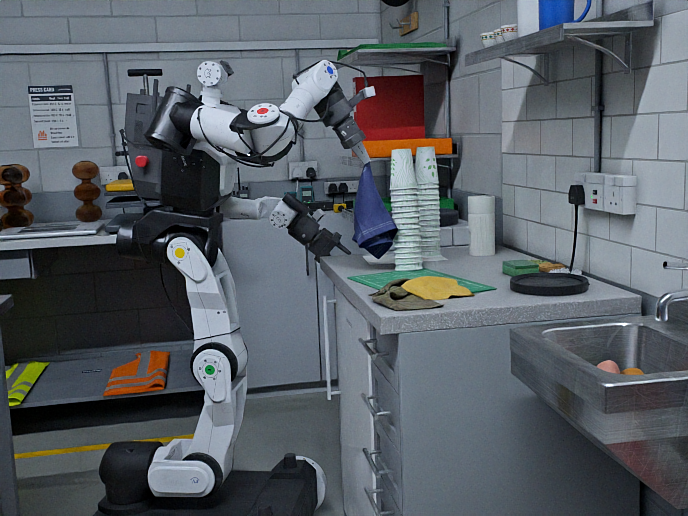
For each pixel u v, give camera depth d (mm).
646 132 1753
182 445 2549
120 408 3884
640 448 1307
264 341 3857
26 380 3633
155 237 2300
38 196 3971
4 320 4031
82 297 4082
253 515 2285
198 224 2272
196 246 2279
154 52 3968
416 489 1754
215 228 2329
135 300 4131
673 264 1476
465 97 2915
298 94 2021
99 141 3984
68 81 3917
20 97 3889
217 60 4027
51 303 4059
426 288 1877
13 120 3899
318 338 3903
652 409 1295
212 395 2315
